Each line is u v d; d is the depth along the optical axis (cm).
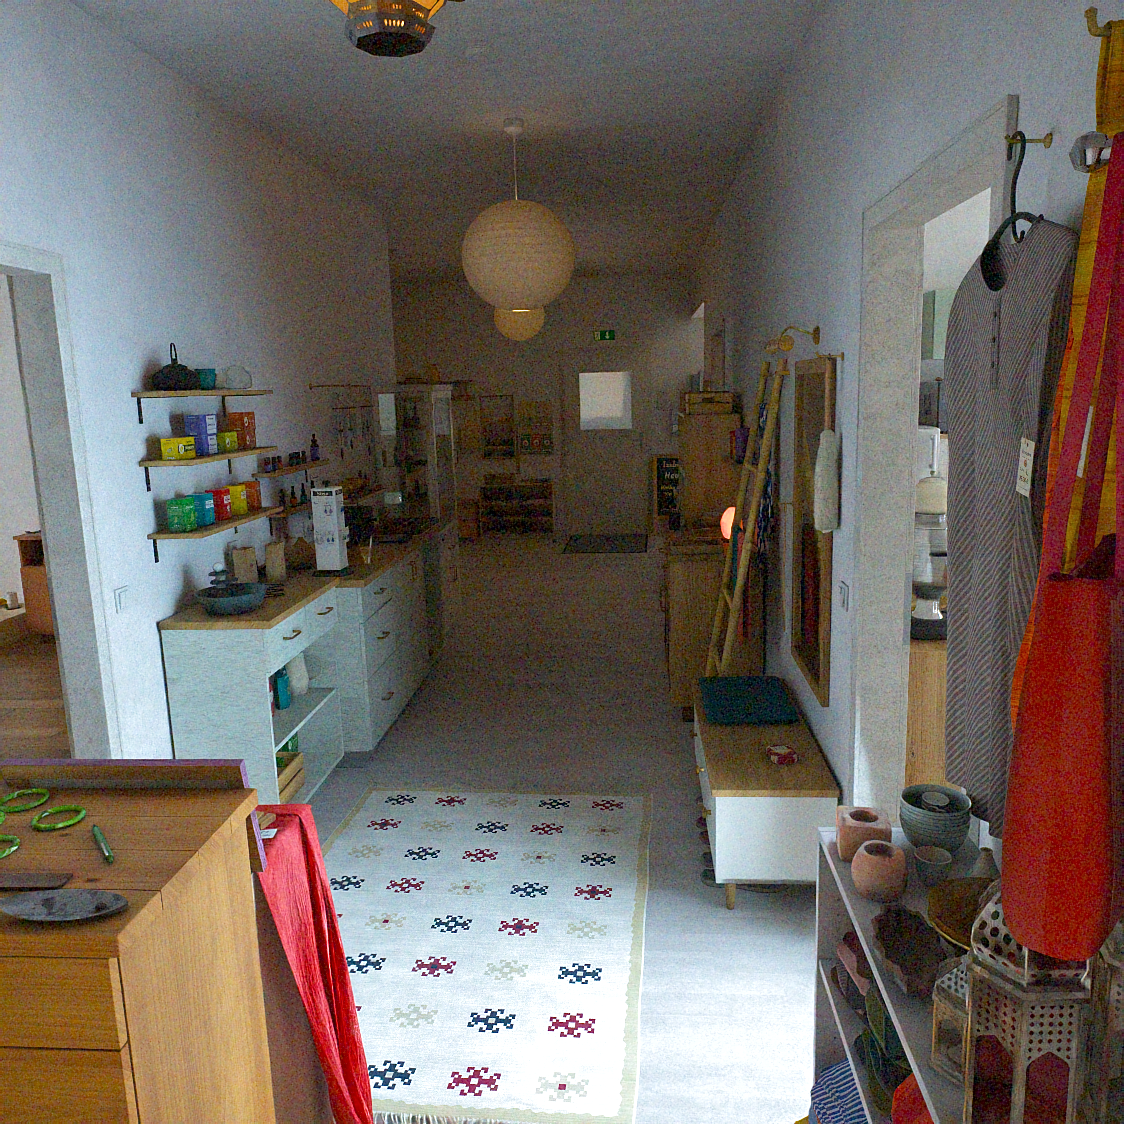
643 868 326.7
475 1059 235.9
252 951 152.7
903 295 242.1
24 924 114.2
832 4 284.5
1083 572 65.4
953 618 166.9
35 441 281.7
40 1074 115.7
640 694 512.8
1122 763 56.7
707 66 363.0
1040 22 140.7
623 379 1045.6
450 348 1056.2
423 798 388.8
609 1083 226.3
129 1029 116.0
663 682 532.2
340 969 190.5
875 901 143.9
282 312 454.3
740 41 337.6
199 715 335.9
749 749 319.6
